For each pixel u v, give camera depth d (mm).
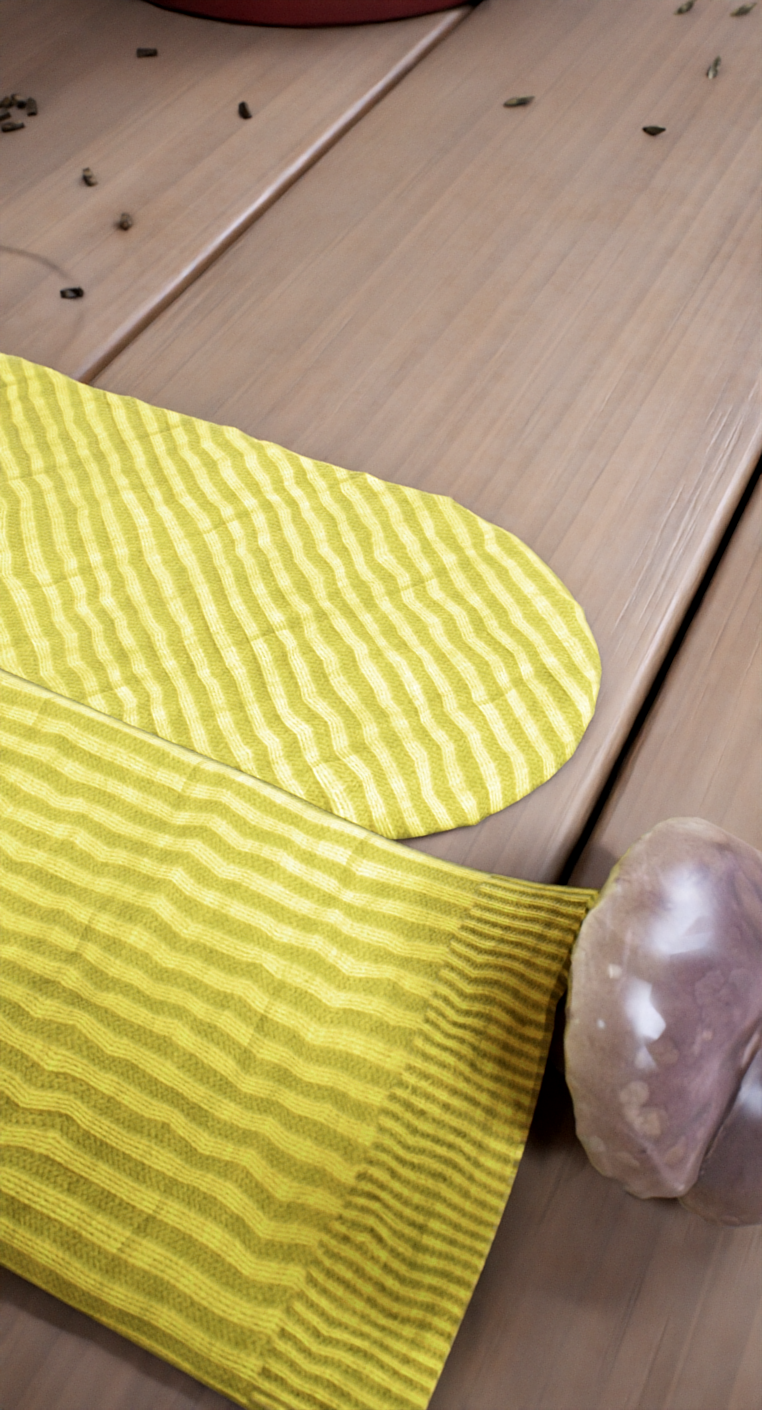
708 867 157
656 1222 169
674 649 254
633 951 147
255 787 205
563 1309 163
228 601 235
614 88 370
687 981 146
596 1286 164
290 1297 160
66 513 251
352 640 229
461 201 332
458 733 216
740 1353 159
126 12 406
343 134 362
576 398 280
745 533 252
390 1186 168
